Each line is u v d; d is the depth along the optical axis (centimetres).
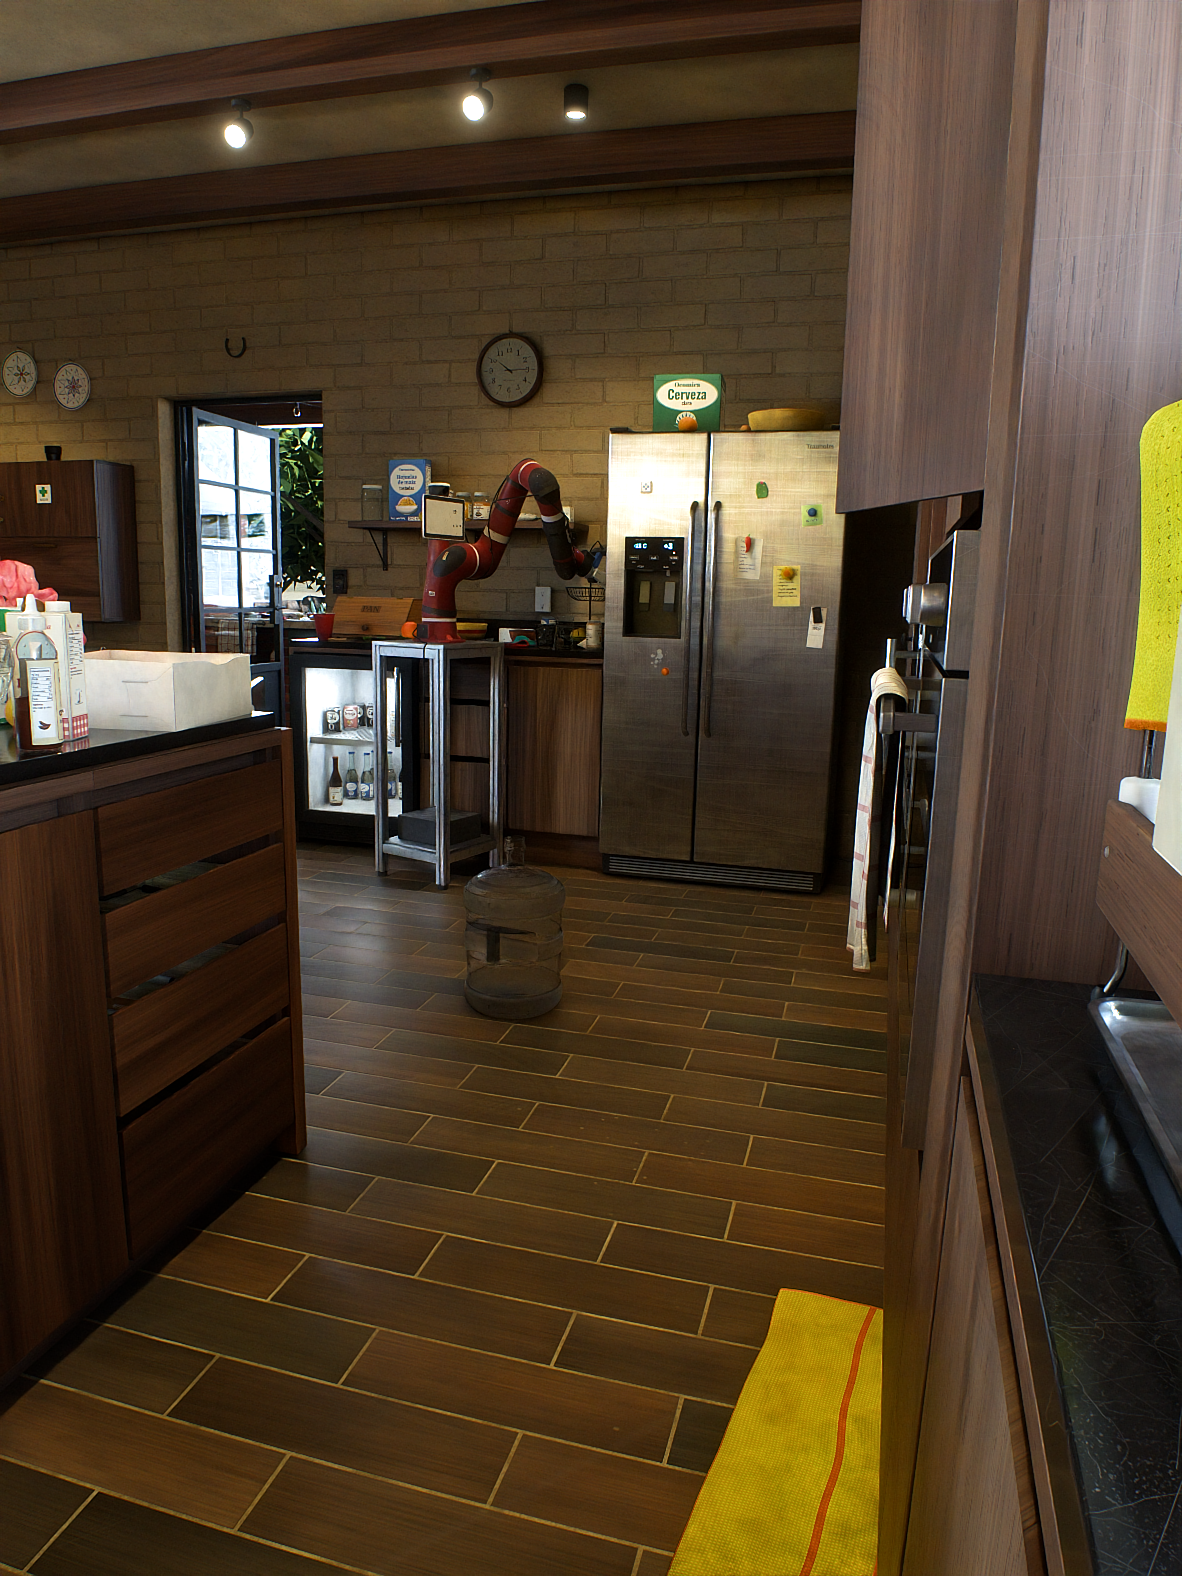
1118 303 60.0
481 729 443.6
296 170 423.7
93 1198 155.9
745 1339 164.3
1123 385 60.7
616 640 412.1
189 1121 178.2
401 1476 136.2
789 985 317.6
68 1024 148.8
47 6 303.7
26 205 459.9
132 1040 162.5
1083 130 58.9
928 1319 75.7
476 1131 227.0
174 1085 214.1
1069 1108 50.4
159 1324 163.4
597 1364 158.2
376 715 413.9
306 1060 258.6
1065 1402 31.5
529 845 453.6
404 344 486.9
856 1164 217.0
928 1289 80.3
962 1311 57.9
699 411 406.9
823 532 384.1
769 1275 180.4
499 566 493.7
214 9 306.8
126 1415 144.5
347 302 490.5
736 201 437.2
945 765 92.5
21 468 520.4
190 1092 177.9
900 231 101.1
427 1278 177.3
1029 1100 51.2
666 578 412.3
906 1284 105.5
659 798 418.8
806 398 444.2
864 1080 255.4
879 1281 179.1
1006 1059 55.8
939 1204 77.8
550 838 450.4
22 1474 133.4
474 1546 126.1
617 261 454.6
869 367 108.6
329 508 511.4
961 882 82.3
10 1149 139.4
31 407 547.3
